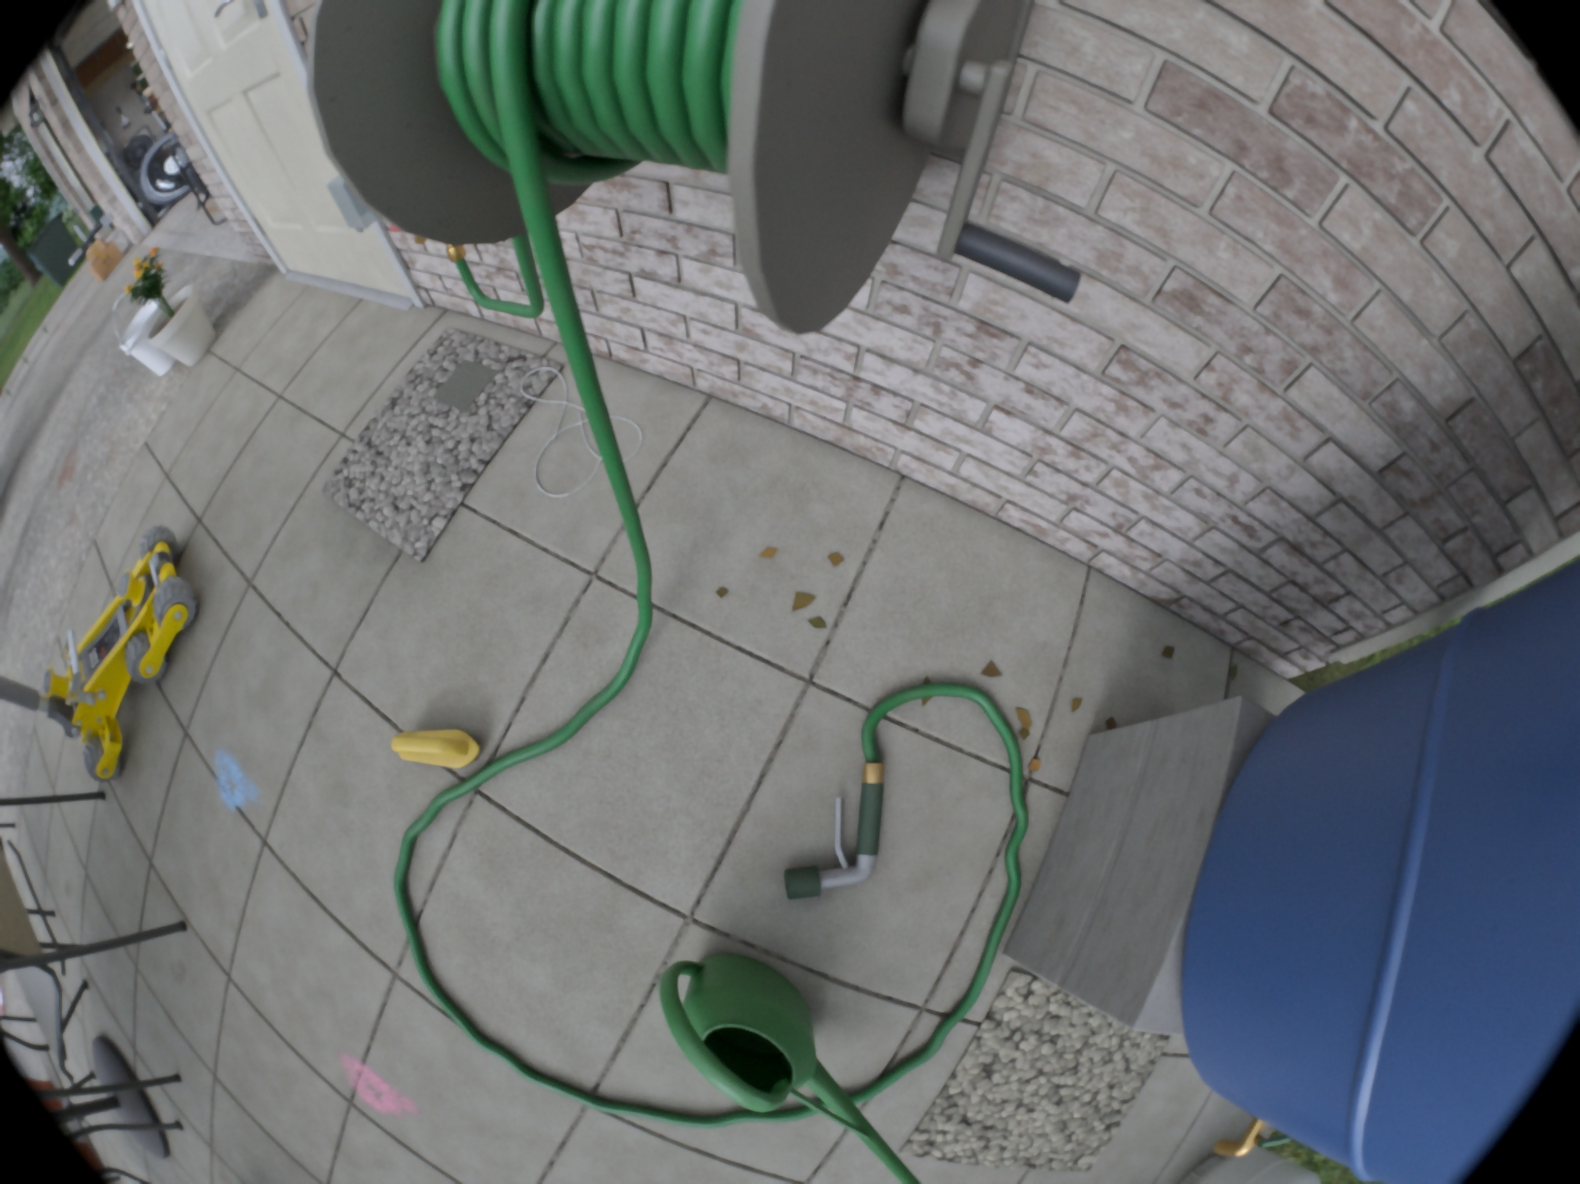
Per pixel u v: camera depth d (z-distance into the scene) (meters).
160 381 1.137
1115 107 0.318
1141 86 0.285
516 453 1.011
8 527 0.872
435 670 0.856
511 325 1.116
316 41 0.126
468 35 0.168
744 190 0.164
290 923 0.648
